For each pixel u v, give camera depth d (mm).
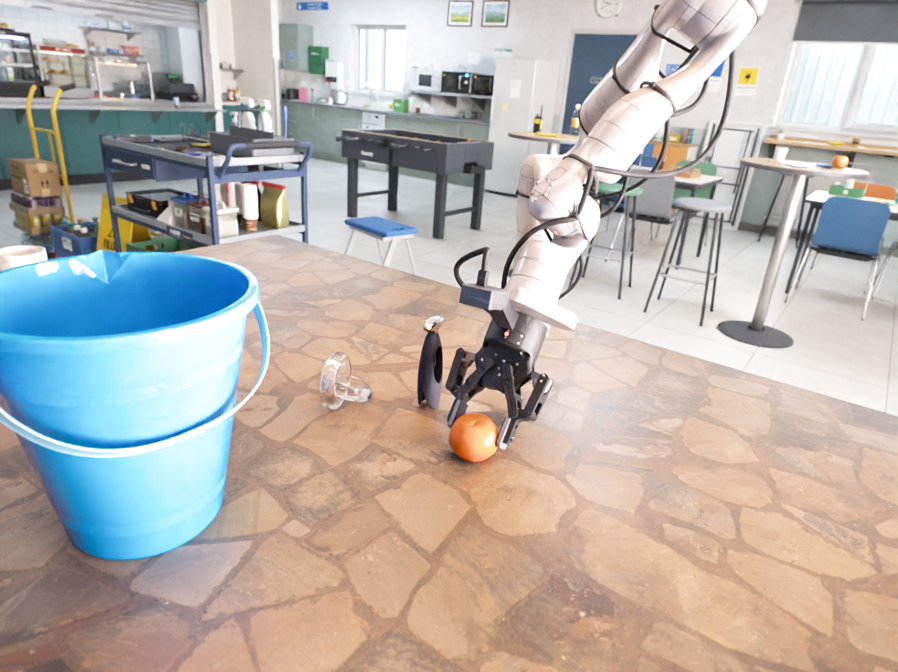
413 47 9140
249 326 1100
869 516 708
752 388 1011
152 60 9033
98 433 477
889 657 523
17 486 647
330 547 597
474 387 781
